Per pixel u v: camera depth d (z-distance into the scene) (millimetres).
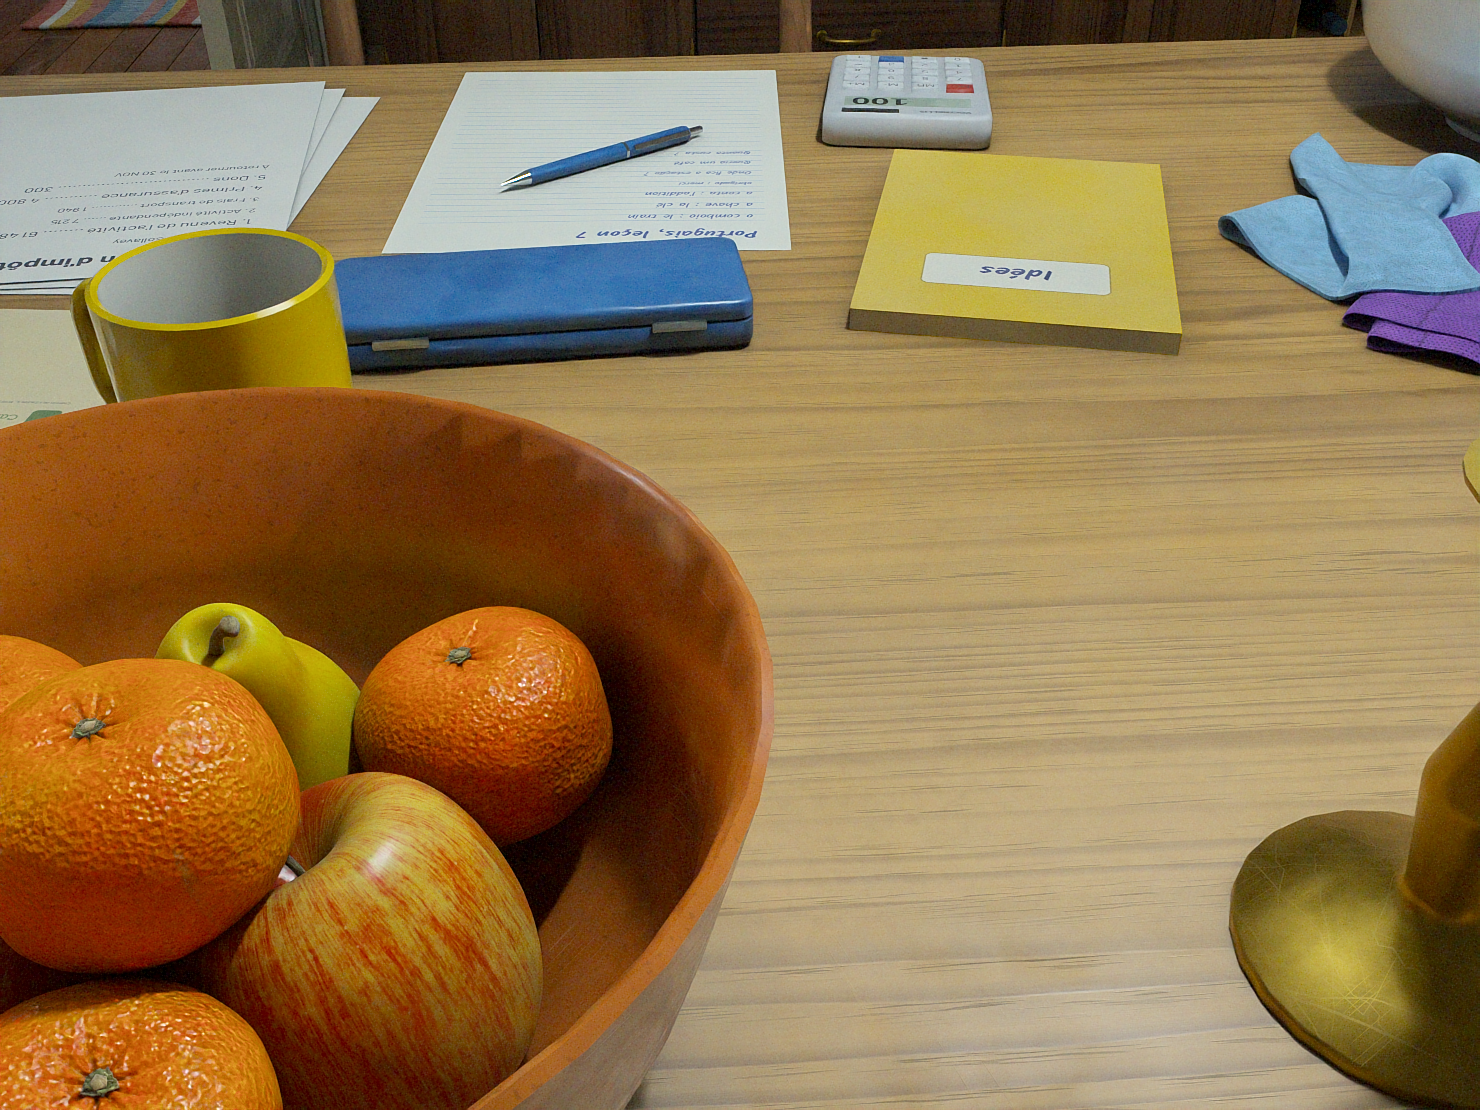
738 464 576
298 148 861
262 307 544
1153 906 392
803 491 560
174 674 284
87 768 263
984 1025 361
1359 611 497
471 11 2580
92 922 261
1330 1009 355
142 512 402
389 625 418
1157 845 410
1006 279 689
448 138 880
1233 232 754
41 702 280
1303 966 365
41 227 767
